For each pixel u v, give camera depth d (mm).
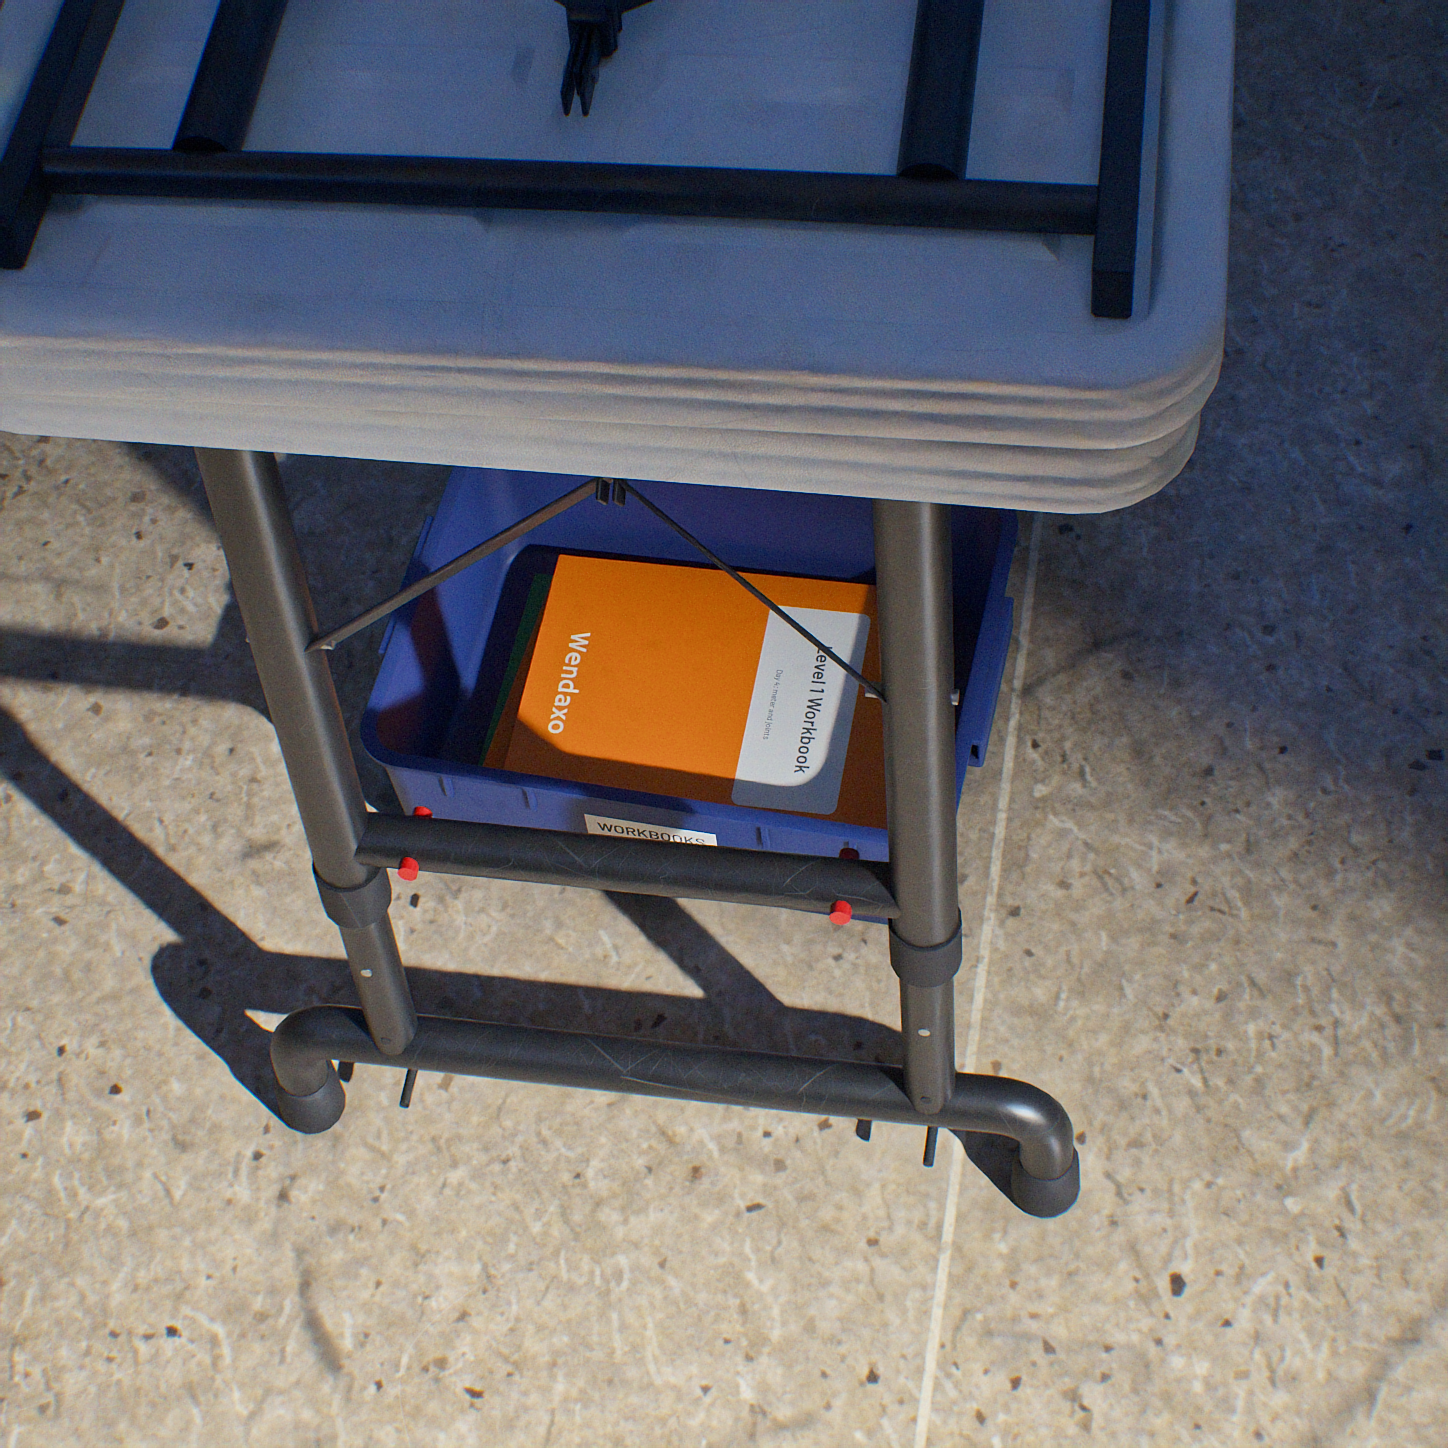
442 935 2112
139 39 1507
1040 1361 1892
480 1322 1937
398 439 1413
